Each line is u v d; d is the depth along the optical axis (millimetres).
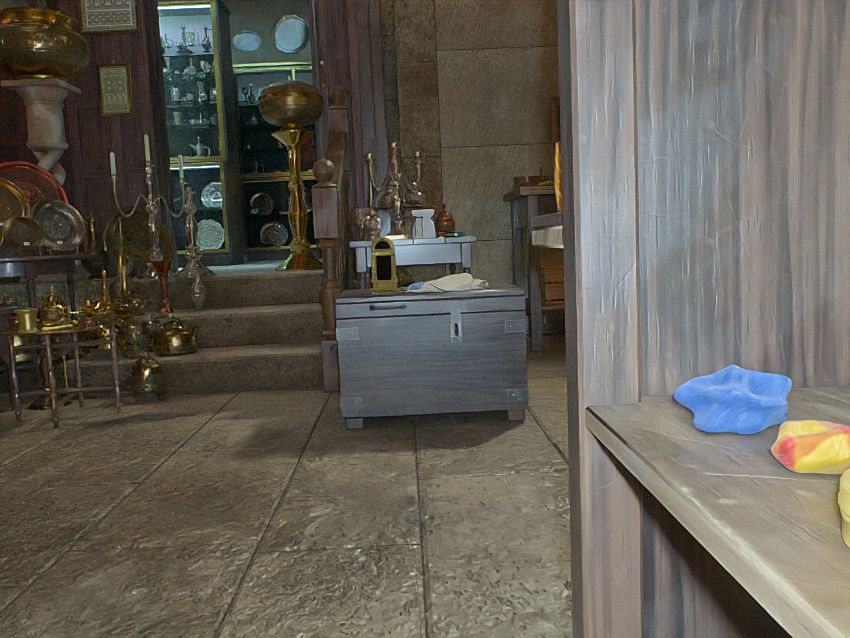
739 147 583
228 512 1722
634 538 590
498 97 4399
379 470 1990
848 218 593
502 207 4469
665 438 476
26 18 3840
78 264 4100
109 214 4430
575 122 555
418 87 4377
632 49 549
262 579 1365
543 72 4393
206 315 3438
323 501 1769
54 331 2681
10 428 2667
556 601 1235
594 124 554
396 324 2400
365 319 2395
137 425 2630
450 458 2070
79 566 1455
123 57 4347
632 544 590
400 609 1232
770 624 628
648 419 526
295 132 3949
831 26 576
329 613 1229
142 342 3434
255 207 7750
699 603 623
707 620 625
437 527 1577
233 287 3717
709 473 405
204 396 3099
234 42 7610
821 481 384
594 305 569
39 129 3976
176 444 2349
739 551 310
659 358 599
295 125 4004
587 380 575
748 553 305
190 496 1846
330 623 1196
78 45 3957
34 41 3786
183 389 3162
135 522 1683
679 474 405
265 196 7770
